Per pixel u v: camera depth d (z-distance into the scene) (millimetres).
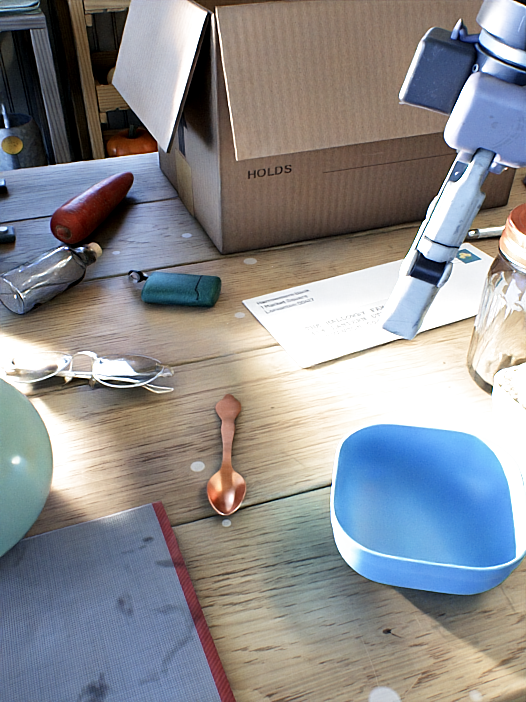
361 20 552
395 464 418
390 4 556
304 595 363
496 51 236
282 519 404
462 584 335
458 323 565
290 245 677
